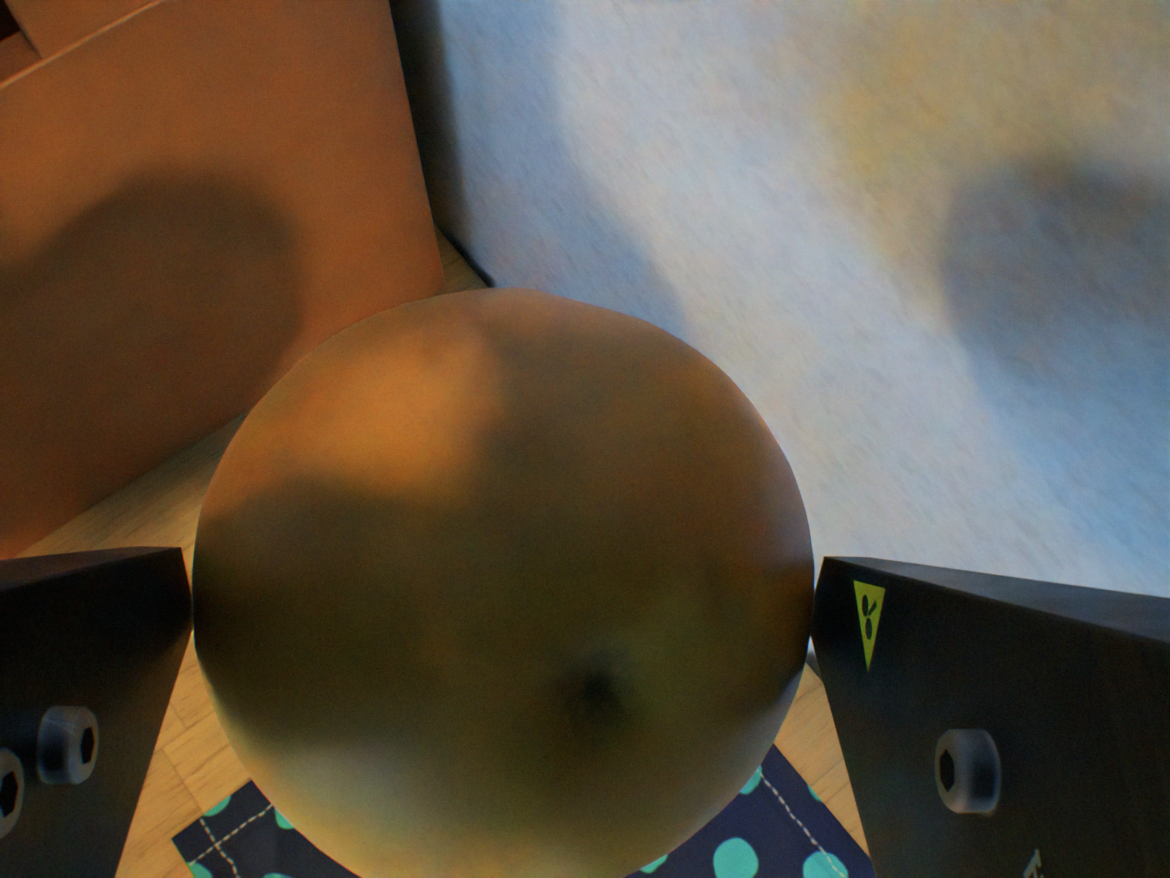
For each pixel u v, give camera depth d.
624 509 0.107
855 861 0.336
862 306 0.214
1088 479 0.188
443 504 0.105
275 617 0.109
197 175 0.286
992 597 0.087
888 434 0.235
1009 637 0.083
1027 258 0.169
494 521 0.104
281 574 0.109
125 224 0.284
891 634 0.109
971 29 0.151
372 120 0.312
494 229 0.373
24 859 0.086
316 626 0.106
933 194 0.178
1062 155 0.151
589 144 0.272
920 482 0.236
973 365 0.196
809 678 0.357
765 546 0.116
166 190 0.284
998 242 0.172
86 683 0.099
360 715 0.105
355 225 0.344
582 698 0.110
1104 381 0.171
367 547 0.105
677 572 0.109
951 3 0.151
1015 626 0.082
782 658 0.119
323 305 0.366
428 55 0.328
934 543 0.247
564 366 0.114
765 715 0.119
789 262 0.227
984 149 0.163
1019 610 0.082
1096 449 0.182
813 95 0.188
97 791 0.102
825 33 0.177
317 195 0.322
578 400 0.111
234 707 0.116
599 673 0.110
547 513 0.105
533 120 0.292
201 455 0.381
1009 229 0.168
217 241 0.310
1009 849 0.082
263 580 0.110
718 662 0.112
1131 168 0.143
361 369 0.117
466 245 0.411
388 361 0.116
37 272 0.277
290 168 0.306
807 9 0.177
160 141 0.270
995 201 0.167
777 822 0.340
